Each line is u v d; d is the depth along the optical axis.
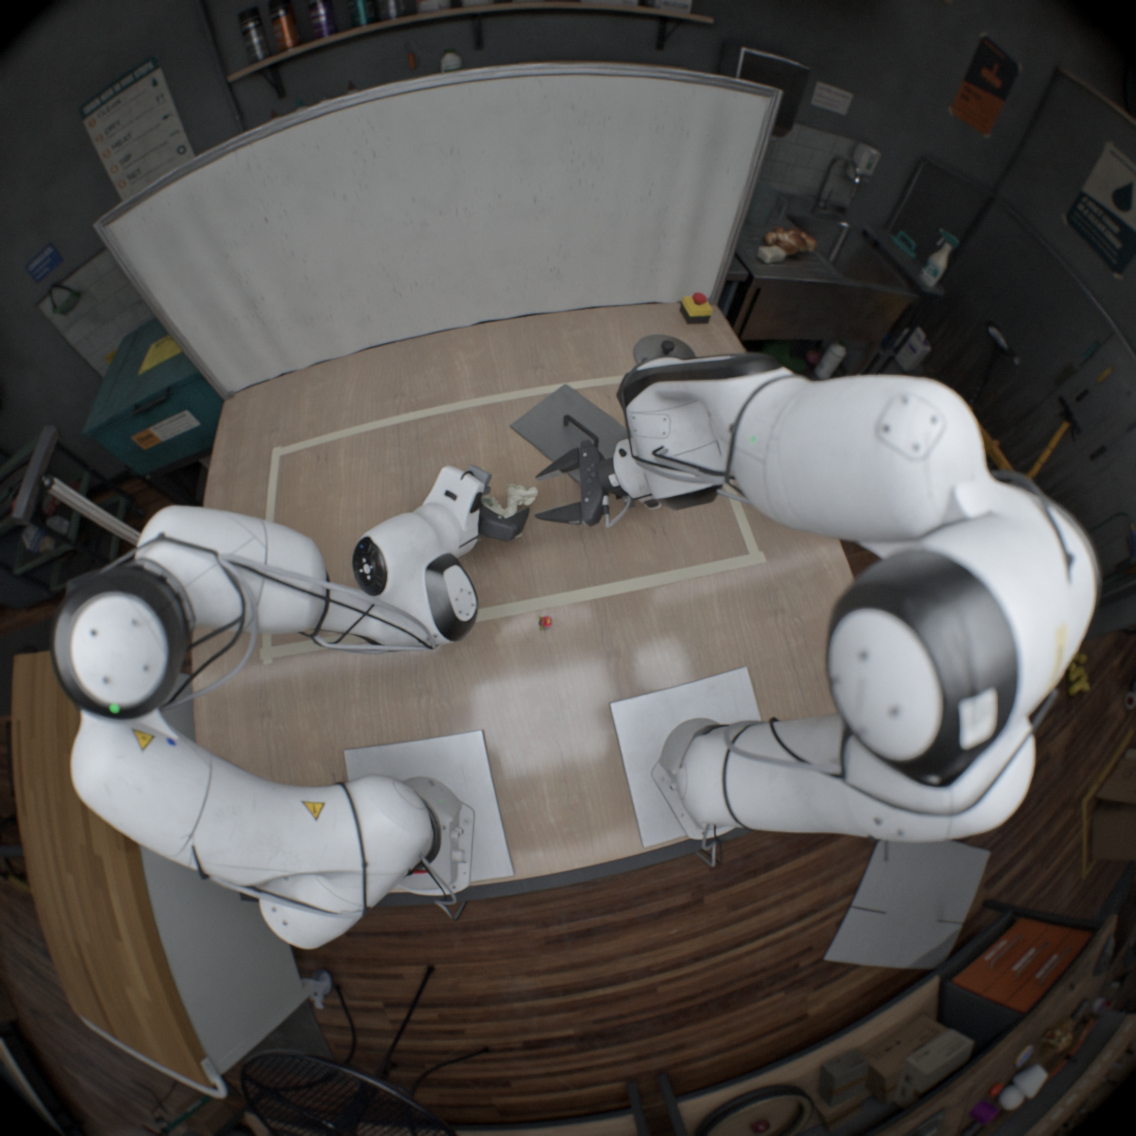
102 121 0.364
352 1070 0.540
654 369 0.438
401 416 0.999
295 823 0.313
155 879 0.626
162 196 0.459
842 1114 0.596
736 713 0.766
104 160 0.495
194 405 1.092
